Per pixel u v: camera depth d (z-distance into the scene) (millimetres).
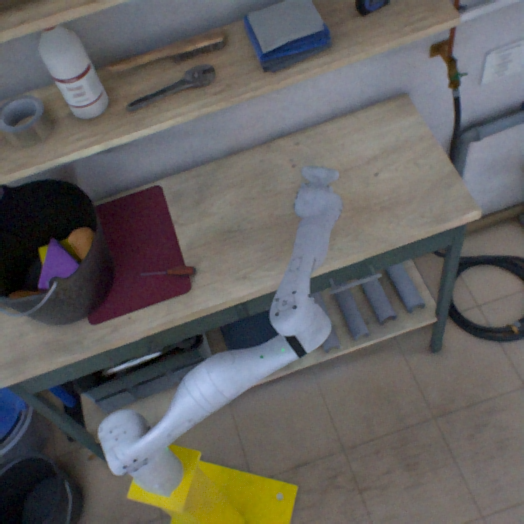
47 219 1725
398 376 2394
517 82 2006
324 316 1233
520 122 2088
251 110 1766
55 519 2148
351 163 1790
